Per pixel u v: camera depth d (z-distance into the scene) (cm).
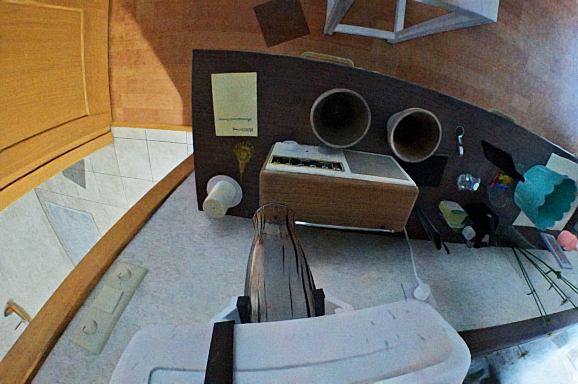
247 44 106.7
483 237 55.5
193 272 48.1
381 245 67.3
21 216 145.8
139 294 39.6
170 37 102.0
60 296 31.0
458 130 49.0
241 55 42.2
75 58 79.9
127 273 40.4
